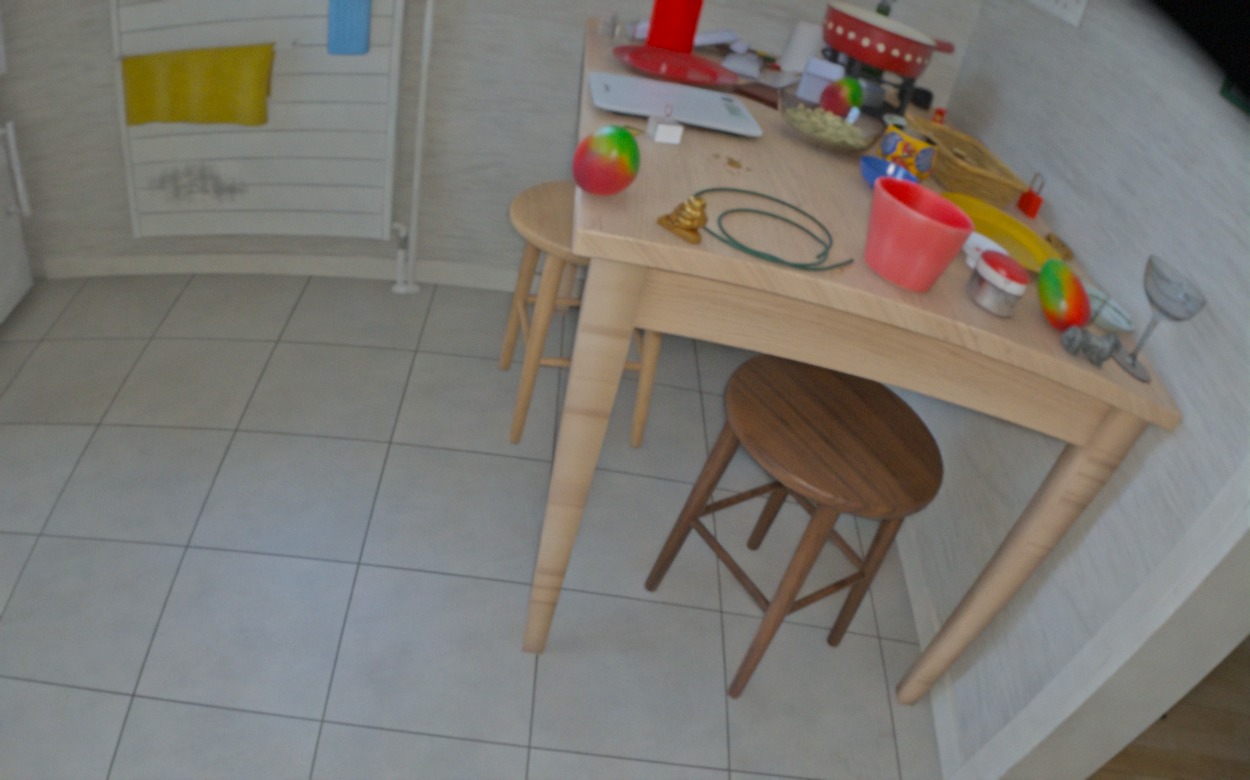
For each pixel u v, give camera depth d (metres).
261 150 1.512
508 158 1.593
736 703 1.364
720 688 1.376
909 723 1.381
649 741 1.313
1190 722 1.474
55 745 1.202
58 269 1.818
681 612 1.446
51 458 1.503
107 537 1.412
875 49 0.975
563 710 1.325
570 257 1.240
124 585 1.363
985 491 1.282
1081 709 0.980
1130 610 0.874
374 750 1.259
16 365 1.650
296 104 1.414
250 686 1.291
